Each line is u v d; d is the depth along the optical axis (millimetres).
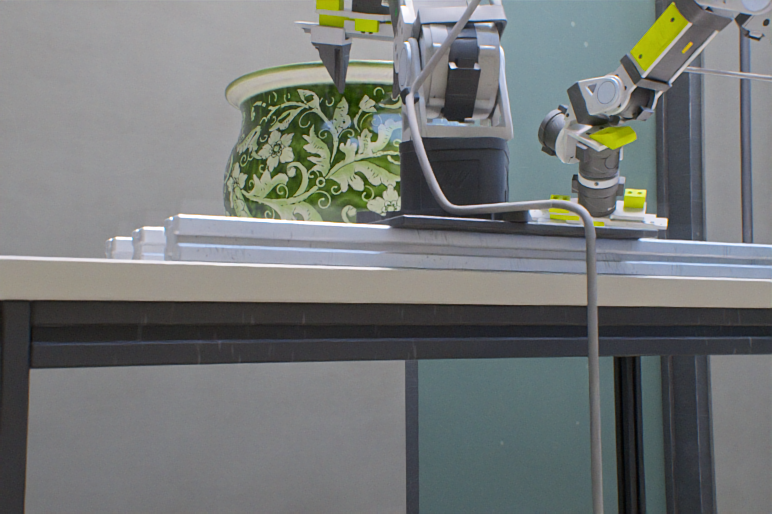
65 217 1850
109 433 1863
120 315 593
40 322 572
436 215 724
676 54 1352
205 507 1940
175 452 1918
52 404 1820
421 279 682
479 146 783
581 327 770
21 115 1827
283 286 633
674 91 2675
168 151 1948
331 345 657
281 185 1330
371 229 679
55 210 1843
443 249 712
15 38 1832
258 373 2006
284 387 2031
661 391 2664
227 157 2004
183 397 1932
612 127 1428
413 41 827
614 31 2663
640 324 787
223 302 625
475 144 784
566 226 737
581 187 1467
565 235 761
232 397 1978
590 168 1439
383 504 2121
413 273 679
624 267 785
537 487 2457
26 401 566
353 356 665
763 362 2676
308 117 1344
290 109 1362
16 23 1834
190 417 1936
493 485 2397
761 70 2737
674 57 1356
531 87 2524
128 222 1903
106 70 1903
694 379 2582
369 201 1308
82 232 1862
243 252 634
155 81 1945
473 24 824
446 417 2347
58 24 1868
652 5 2730
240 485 1975
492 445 2403
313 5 2116
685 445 2605
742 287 827
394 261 686
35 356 570
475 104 821
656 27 1338
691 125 2622
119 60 1915
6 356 563
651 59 1343
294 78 1353
